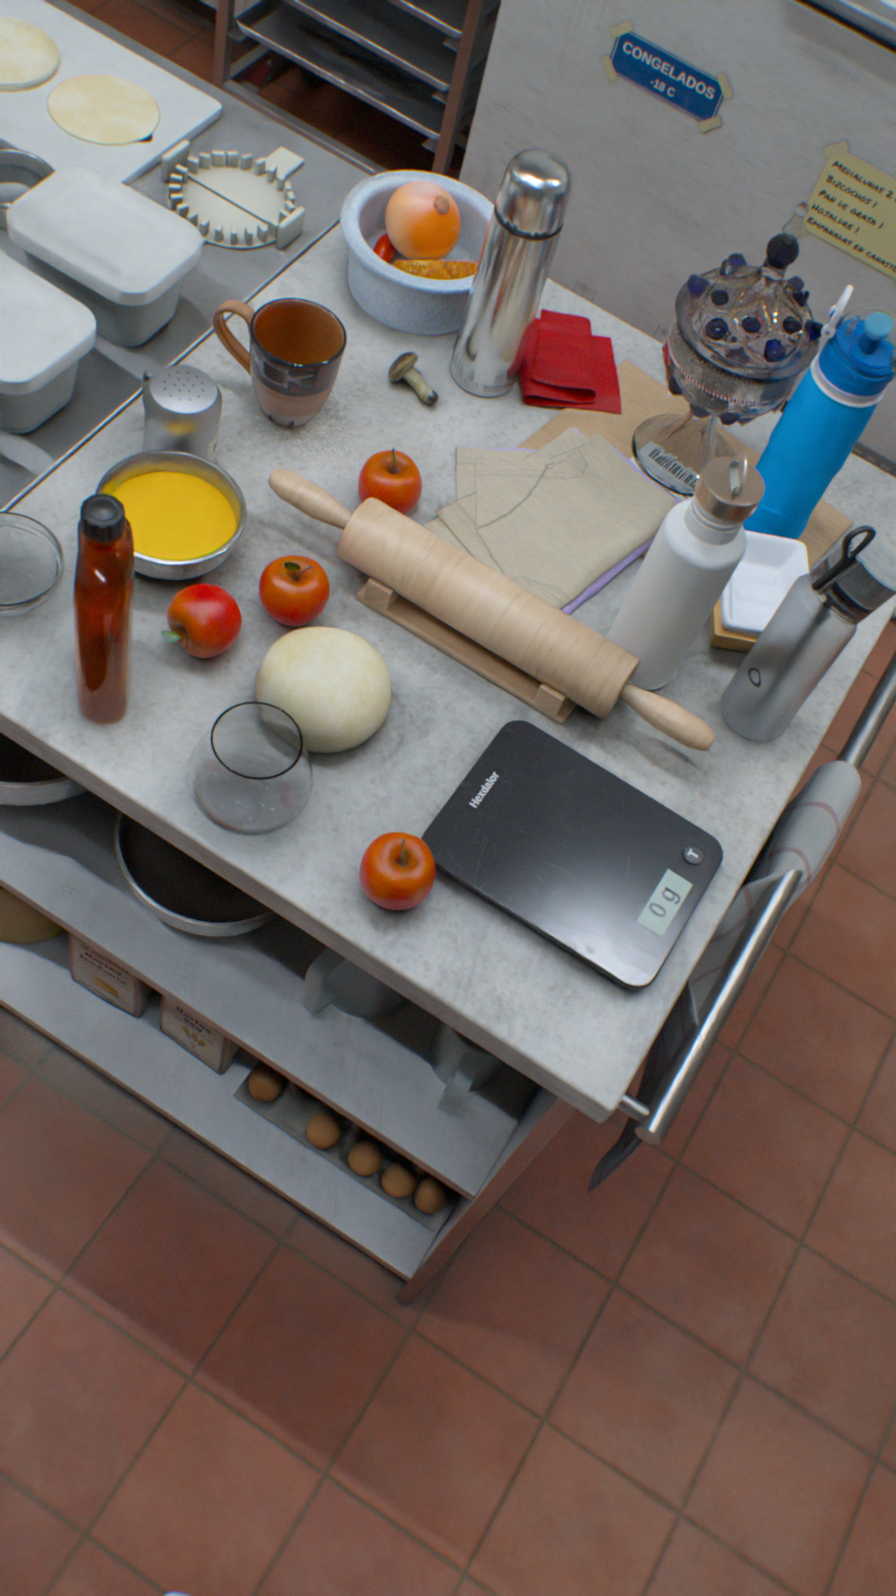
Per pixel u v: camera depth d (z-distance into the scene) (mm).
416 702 1258
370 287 1461
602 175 2503
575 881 1177
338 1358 1808
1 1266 1785
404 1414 1790
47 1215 1825
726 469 1131
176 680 1220
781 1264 1983
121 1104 1913
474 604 1241
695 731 1231
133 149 1532
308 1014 1530
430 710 1256
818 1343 1938
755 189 2374
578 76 2397
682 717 1234
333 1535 1707
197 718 1205
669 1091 1227
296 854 1159
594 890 1176
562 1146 2007
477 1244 1914
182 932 1549
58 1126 1884
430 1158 1477
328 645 1192
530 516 1372
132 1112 1911
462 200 1505
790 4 2142
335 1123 1781
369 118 3082
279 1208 1887
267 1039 1507
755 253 2455
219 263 1487
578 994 1146
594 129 2449
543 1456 1798
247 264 1495
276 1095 1803
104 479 1239
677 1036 1311
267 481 1351
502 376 1443
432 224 1460
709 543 1157
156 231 1364
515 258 1321
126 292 1313
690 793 1267
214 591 1203
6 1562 1628
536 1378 1843
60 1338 1756
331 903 1143
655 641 1250
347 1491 1735
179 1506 1691
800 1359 1922
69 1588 1628
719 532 1145
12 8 1611
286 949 1563
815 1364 1923
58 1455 1693
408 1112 1497
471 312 1395
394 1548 1713
